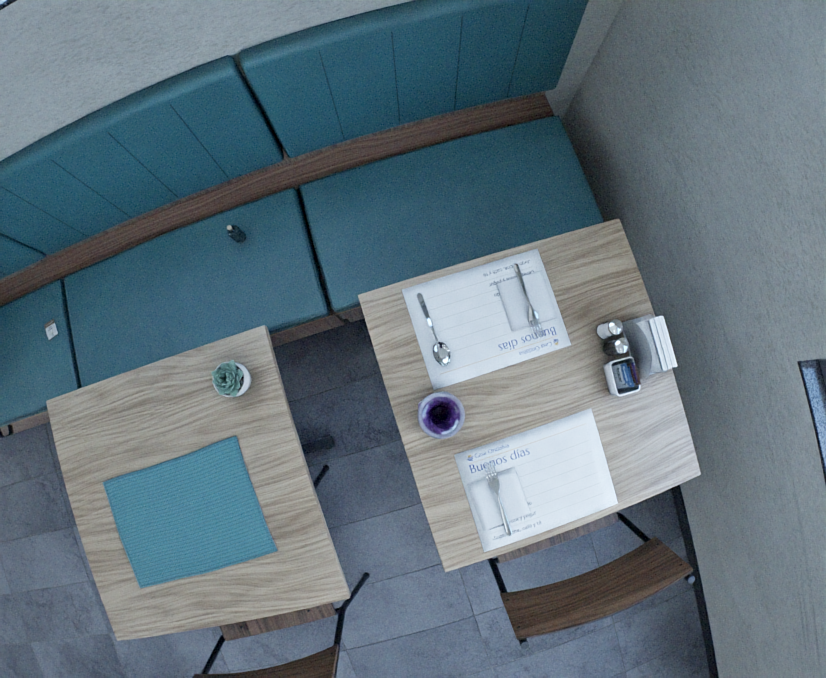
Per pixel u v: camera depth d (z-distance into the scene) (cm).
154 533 108.2
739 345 119.1
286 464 110.5
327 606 135.0
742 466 129.7
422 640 175.5
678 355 154.1
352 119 132.1
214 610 106.2
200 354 113.4
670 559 107.0
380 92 123.8
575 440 110.7
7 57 70.4
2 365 141.5
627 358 107.4
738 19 79.6
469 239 145.2
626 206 159.0
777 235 93.2
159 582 106.6
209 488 109.6
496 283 114.9
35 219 118.0
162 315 143.1
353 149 154.2
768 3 70.2
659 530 179.7
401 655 174.8
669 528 179.8
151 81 96.5
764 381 111.6
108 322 143.0
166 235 146.1
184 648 174.6
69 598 176.4
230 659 174.2
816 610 100.7
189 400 112.2
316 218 146.1
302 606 106.5
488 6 101.2
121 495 109.3
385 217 146.0
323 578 107.4
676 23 98.6
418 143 154.3
